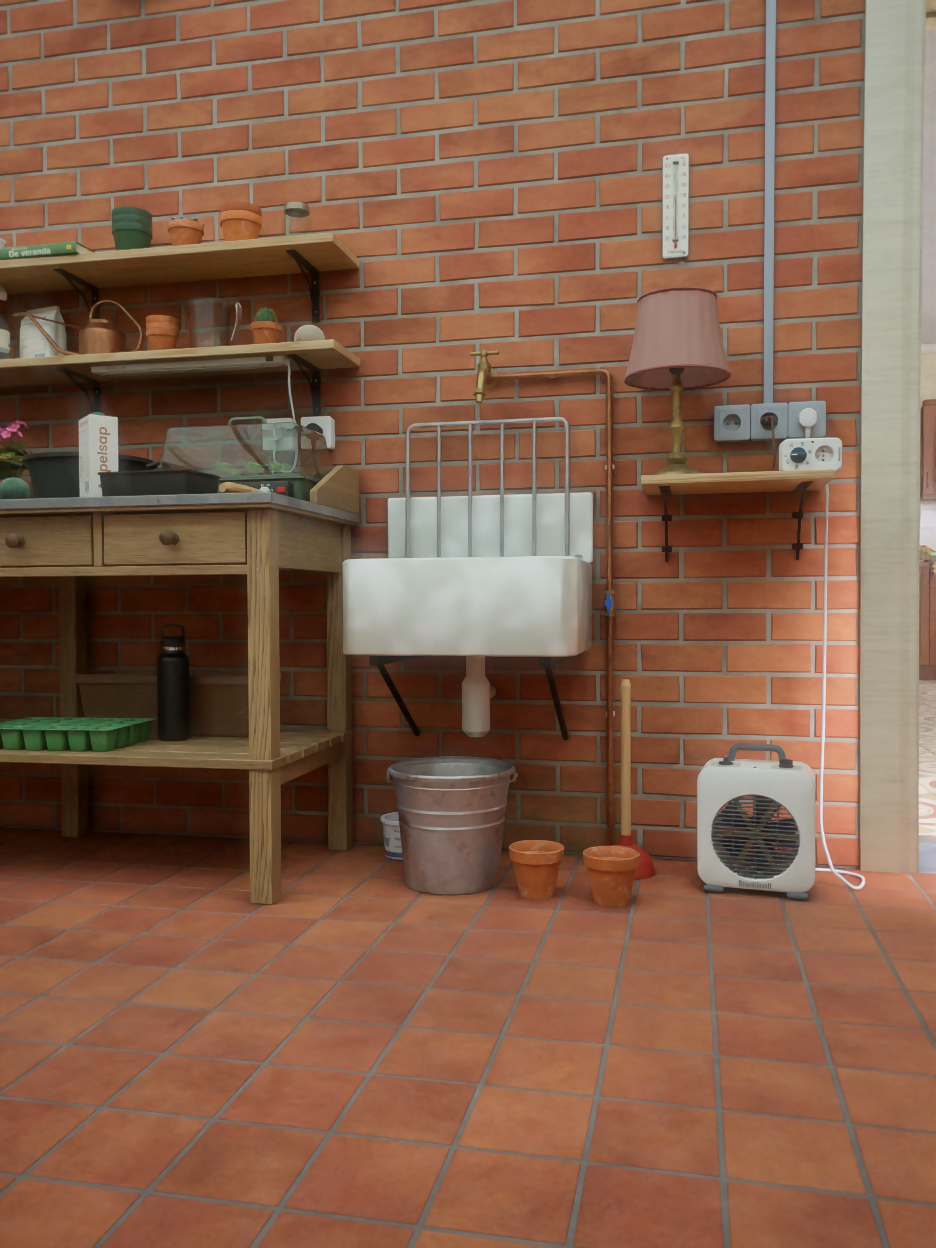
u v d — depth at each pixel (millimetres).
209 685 2440
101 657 2746
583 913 2012
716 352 2191
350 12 2556
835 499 2329
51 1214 1039
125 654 2730
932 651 7713
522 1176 1098
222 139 2637
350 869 2352
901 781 2303
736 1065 1356
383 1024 1494
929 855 2463
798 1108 1243
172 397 2685
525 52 2463
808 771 2130
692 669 2408
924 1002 1568
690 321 2180
